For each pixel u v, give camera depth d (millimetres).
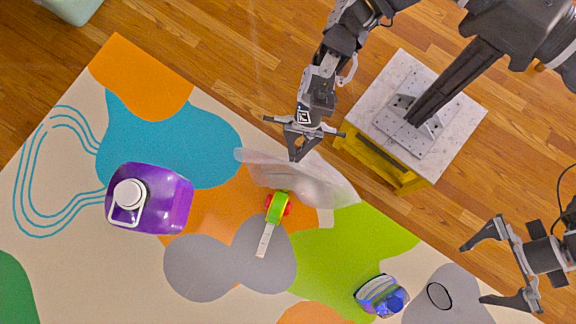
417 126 1436
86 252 1082
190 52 2009
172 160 1122
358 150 1783
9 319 1055
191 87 1154
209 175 1115
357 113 1475
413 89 1479
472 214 1891
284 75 1992
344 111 1965
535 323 1058
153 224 898
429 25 2036
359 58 2007
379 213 1101
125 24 2031
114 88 1153
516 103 1974
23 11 2040
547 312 1824
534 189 1910
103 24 2031
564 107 1972
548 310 1825
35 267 1076
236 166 1120
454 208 1895
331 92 841
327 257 1082
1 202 1102
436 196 1903
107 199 902
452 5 2053
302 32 2028
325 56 838
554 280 791
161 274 1074
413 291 1070
